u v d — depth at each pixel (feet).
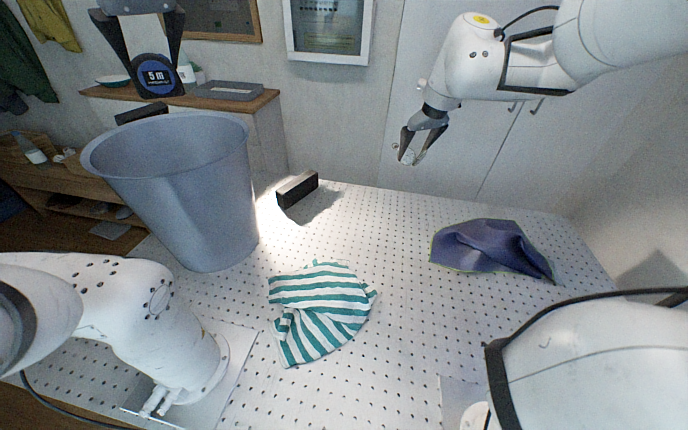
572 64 0.719
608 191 3.600
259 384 1.532
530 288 2.099
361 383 1.551
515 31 2.731
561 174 3.650
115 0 1.018
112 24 1.075
